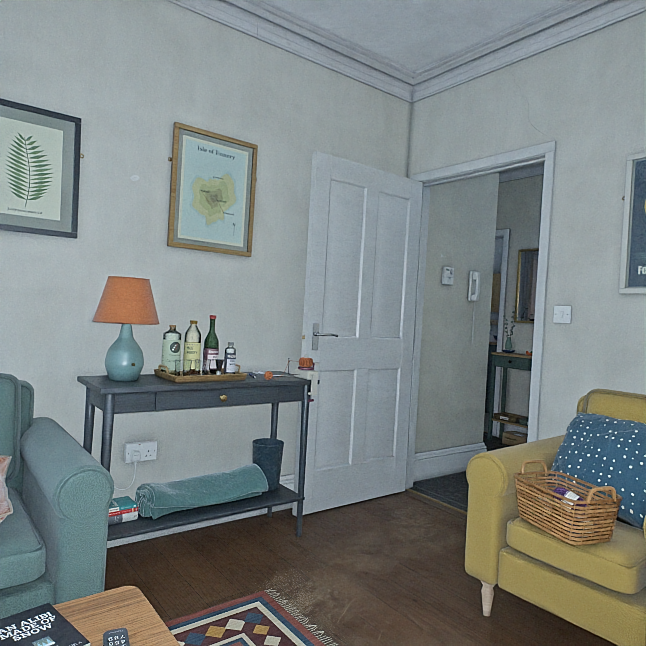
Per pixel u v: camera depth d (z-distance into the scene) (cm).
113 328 242.7
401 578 230.0
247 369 285.9
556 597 179.6
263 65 284.0
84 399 236.5
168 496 228.2
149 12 246.7
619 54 248.0
